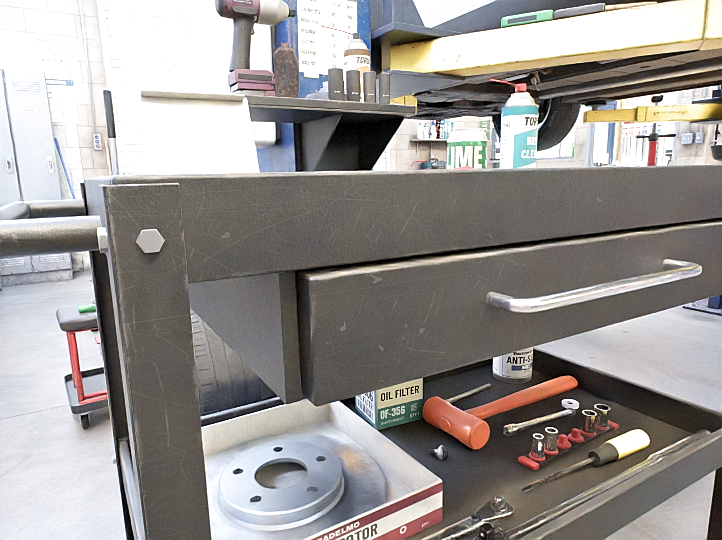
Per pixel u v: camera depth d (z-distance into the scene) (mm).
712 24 1047
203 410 1113
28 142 4259
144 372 275
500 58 1266
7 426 1860
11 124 4196
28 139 4256
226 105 635
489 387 963
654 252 521
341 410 786
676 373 2208
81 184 618
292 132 1276
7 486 1493
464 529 561
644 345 2565
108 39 4795
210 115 623
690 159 5212
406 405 826
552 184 429
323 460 688
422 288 369
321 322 329
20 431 1820
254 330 390
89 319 1796
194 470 299
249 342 406
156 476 288
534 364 1044
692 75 2422
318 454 676
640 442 724
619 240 486
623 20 1126
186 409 291
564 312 460
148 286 269
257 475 682
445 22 1792
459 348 398
